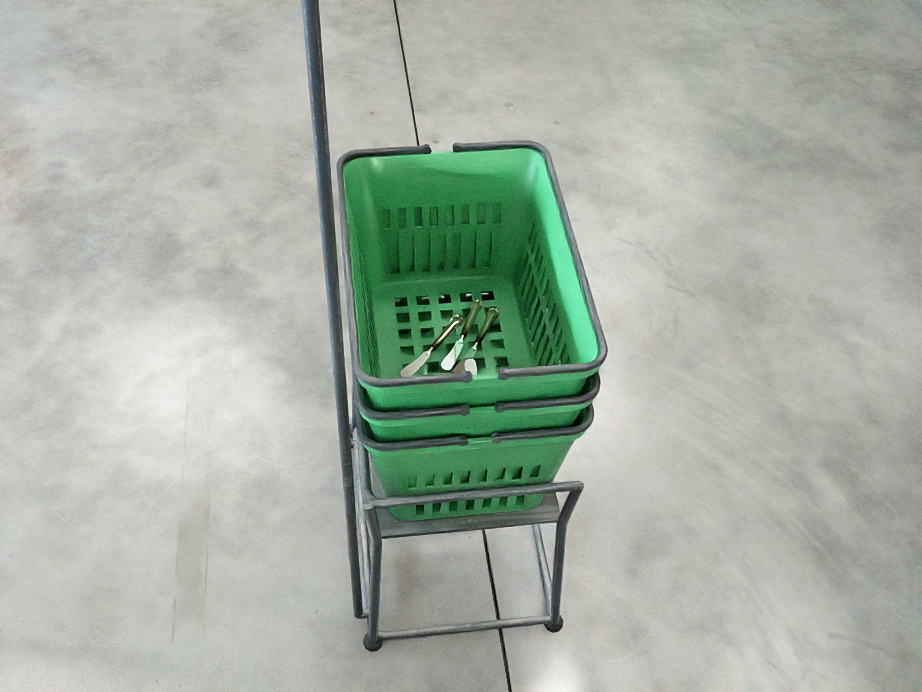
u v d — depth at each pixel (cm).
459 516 153.8
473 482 144.8
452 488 145.5
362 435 133.1
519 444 135.8
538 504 154.7
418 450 134.0
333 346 122.7
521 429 135.6
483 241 163.5
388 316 161.8
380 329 160.0
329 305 117.6
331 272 113.6
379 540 150.5
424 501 143.1
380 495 155.7
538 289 153.5
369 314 152.9
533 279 159.1
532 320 156.9
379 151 150.9
